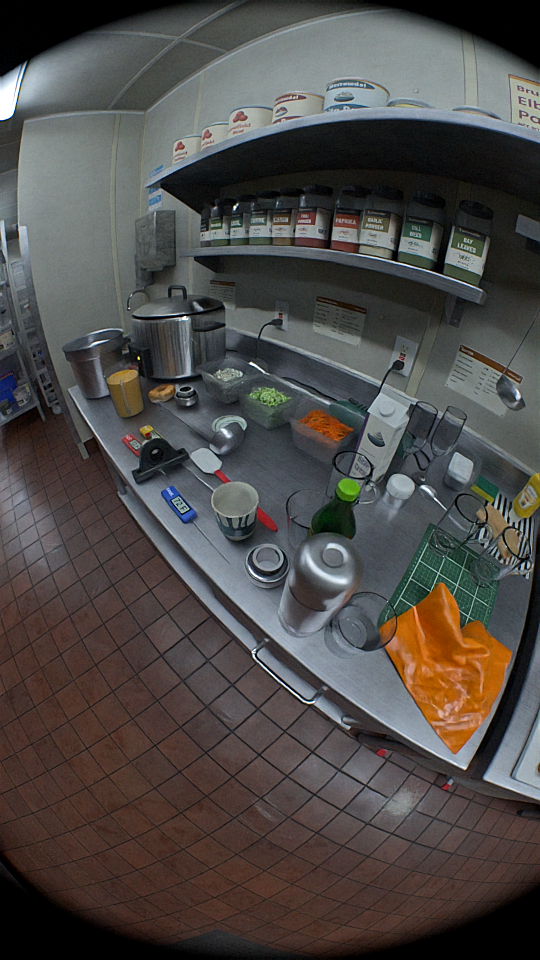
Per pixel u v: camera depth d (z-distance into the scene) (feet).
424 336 2.143
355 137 0.842
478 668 0.984
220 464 2.113
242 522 1.471
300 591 0.893
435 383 2.319
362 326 2.522
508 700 0.975
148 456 1.907
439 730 0.866
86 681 2.848
